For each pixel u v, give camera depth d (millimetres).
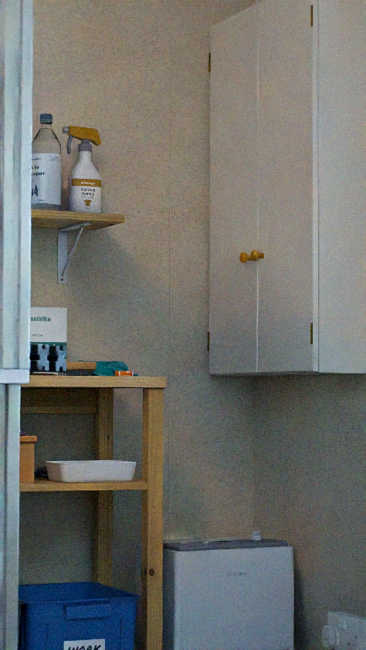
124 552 3972
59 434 3912
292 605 3778
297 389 3924
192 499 4058
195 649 3649
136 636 3814
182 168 4086
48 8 3948
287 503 3958
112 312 3986
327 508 3771
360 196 3623
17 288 2159
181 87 4095
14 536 2143
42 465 3890
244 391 4135
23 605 3499
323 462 3794
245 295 3873
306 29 3617
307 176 3595
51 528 3893
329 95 3600
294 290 3640
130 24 4041
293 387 3943
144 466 3615
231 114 3971
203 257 4101
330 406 3769
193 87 4110
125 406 3990
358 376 3652
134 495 3990
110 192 3998
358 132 3628
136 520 3990
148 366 4022
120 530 3970
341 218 3599
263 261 3788
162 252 4052
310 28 3599
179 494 4043
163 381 3611
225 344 3971
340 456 3720
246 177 3884
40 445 3890
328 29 3606
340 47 3618
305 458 3877
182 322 4067
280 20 3737
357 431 3650
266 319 3766
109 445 3898
